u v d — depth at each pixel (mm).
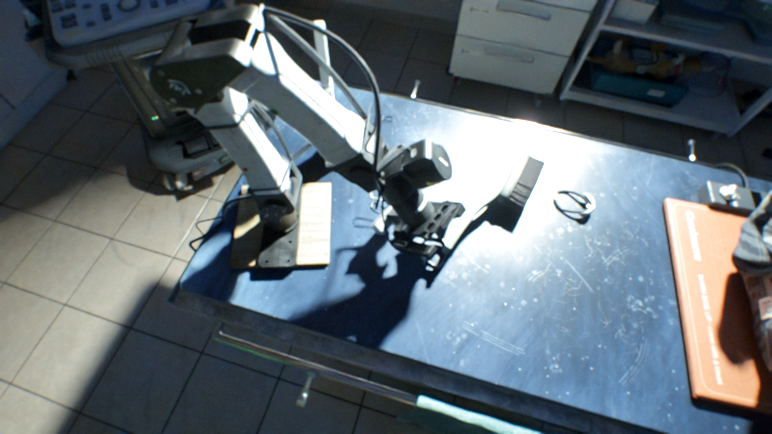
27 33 1106
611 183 844
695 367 633
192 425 1257
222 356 1371
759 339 628
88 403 1283
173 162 1611
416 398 659
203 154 1626
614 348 663
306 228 765
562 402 619
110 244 1591
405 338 668
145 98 1486
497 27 1698
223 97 462
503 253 754
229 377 1336
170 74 413
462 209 648
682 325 680
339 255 747
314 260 730
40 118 1953
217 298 700
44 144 1864
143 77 1437
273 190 614
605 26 1621
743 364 634
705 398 611
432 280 723
